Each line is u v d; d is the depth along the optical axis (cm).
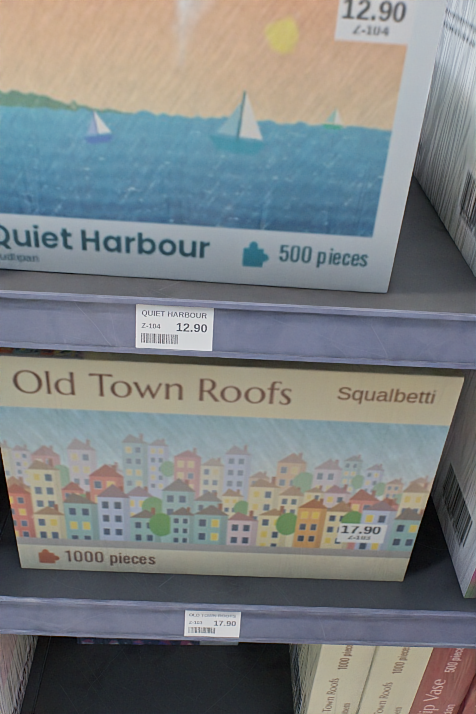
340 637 59.7
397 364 43.3
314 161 40.6
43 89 38.6
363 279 44.9
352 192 41.6
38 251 44.2
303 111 39.0
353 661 67.3
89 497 56.2
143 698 82.0
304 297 44.4
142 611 58.3
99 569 61.1
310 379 49.7
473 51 50.3
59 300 41.7
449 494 66.1
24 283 43.7
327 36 36.8
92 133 40.0
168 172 41.2
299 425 52.1
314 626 59.3
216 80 38.2
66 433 52.4
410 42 36.9
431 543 66.3
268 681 84.7
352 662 67.3
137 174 41.3
